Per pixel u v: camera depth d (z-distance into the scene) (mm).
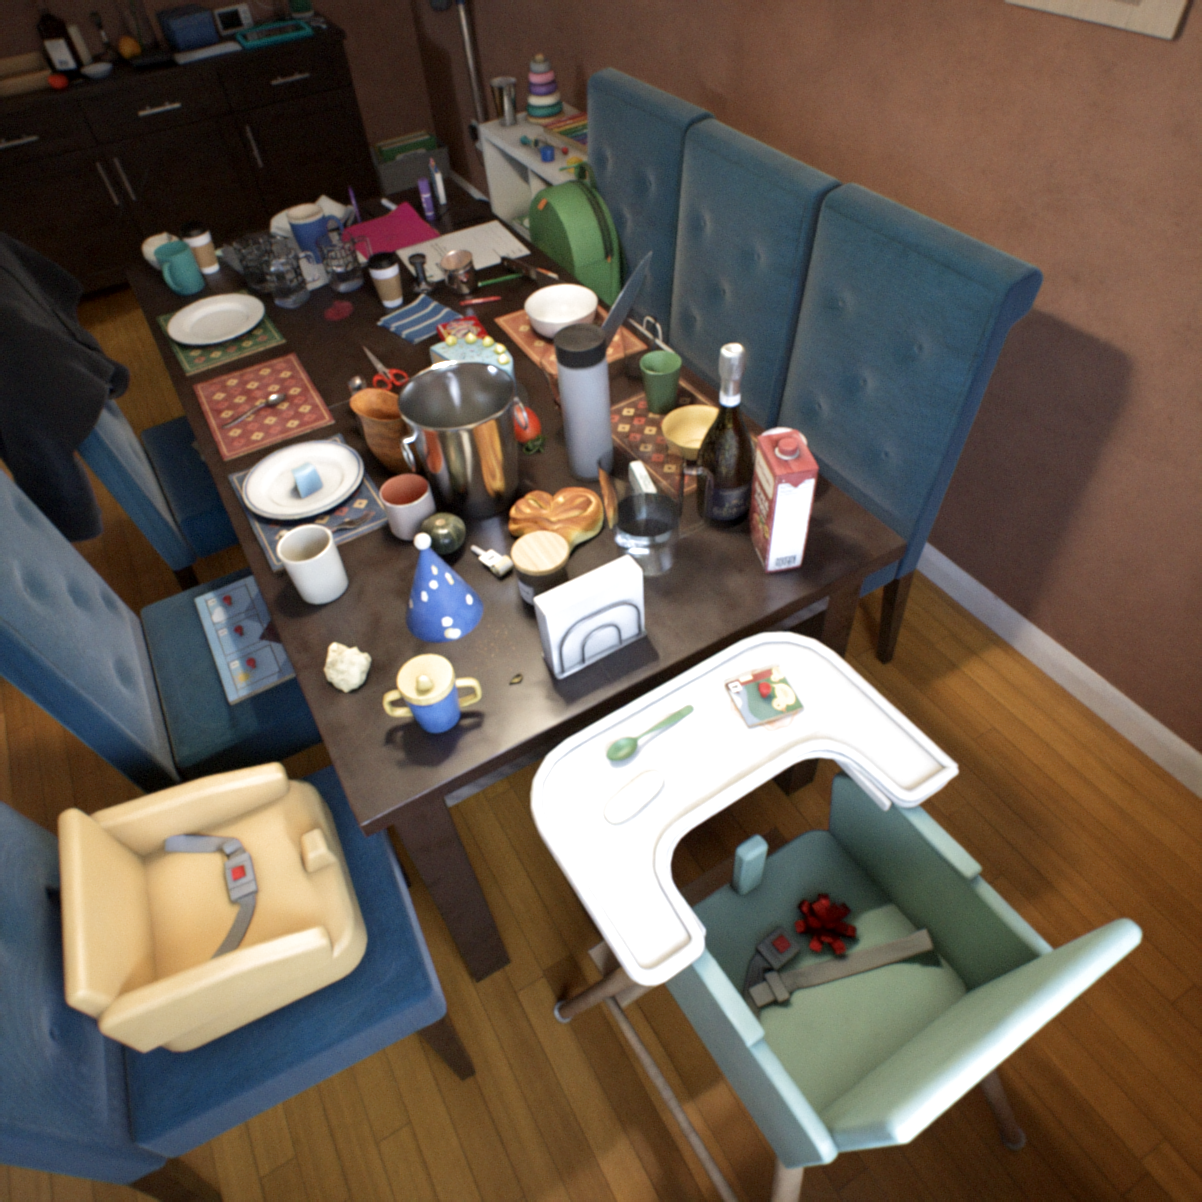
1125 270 1464
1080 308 1564
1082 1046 1482
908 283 1458
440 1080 1515
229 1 3400
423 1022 1227
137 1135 1081
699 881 1450
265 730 1501
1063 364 1642
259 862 1213
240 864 1199
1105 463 1652
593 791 1035
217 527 1938
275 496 1460
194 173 3336
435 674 1071
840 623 1429
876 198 1535
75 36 3122
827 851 1188
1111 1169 1363
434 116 4022
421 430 1252
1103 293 1514
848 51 1780
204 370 1772
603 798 1028
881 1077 885
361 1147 1455
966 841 1744
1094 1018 1509
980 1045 692
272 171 3468
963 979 1060
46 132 3034
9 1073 929
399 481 1367
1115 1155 1375
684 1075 1492
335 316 1887
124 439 1793
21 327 1468
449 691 1068
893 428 1602
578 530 1315
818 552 1290
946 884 995
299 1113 1496
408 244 2093
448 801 1162
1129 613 1748
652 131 1965
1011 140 1547
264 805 1275
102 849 1134
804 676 1129
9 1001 969
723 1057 984
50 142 3052
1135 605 1728
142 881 1195
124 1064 1161
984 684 2000
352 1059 1200
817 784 1854
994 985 932
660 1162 1409
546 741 1127
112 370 1616
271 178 3477
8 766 2040
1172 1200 1333
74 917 1017
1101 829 1742
